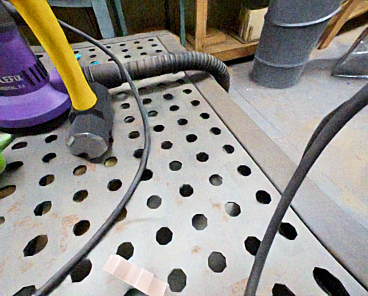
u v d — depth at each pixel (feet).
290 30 5.113
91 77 1.051
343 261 0.611
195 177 0.811
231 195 0.752
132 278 0.479
